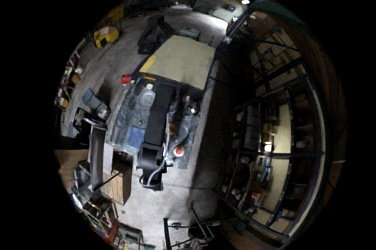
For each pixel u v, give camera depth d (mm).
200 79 785
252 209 742
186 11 2627
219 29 2868
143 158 187
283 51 959
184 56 771
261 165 942
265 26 1131
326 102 220
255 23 1499
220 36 2652
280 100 1160
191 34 1221
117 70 1243
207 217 1460
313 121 553
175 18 2107
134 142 545
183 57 765
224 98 2020
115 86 1227
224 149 1760
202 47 881
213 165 1700
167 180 1379
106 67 1105
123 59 1299
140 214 1013
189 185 1488
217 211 1562
